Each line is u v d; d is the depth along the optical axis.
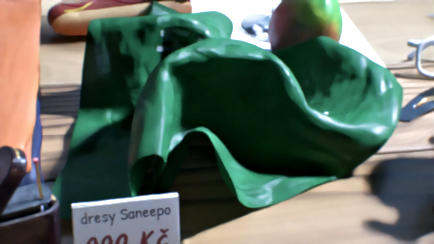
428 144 0.682
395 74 0.778
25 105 0.630
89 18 0.786
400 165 0.655
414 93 0.750
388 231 0.587
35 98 0.645
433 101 0.726
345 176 0.639
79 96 0.715
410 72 0.783
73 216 0.524
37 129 0.639
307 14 0.714
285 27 0.730
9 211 0.516
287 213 0.598
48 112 0.691
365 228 0.588
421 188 0.631
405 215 0.603
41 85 0.731
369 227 0.589
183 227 0.579
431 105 0.720
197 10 0.870
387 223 0.594
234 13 0.868
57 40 0.799
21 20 0.757
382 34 0.848
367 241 0.577
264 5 0.888
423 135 0.693
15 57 0.698
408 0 0.925
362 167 0.650
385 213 0.604
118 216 0.532
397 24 0.869
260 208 0.601
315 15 0.711
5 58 0.697
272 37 0.749
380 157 0.663
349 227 0.588
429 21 0.880
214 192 0.614
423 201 0.618
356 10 0.893
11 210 0.517
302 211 0.600
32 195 0.531
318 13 0.711
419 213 0.606
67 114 0.690
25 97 0.640
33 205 0.522
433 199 0.621
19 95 0.642
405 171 0.649
